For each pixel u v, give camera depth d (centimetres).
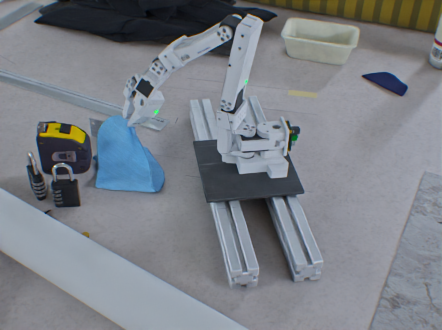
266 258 91.3
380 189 104.3
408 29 153.1
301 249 87.3
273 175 98.5
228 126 94.6
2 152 110.2
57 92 125.9
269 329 81.3
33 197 100.8
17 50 140.3
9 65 134.8
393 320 82.7
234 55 86.7
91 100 123.7
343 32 140.9
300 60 139.4
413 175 107.5
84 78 131.1
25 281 86.8
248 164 98.5
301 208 94.1
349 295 86.1
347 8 152.0
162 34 139.5
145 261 90.3
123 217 97.6
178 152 111.3
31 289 85.7
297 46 136.6
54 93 125.6
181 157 110.1
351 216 98.9
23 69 133.6
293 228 90.6
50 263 81.6
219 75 133.3
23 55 138.5
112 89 127.9
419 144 114.8
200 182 104.8
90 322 81.5
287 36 135.6
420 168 109.1
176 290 77.2
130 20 143.6
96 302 78.3
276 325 81.8
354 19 157.1
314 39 143.4
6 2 160.8
